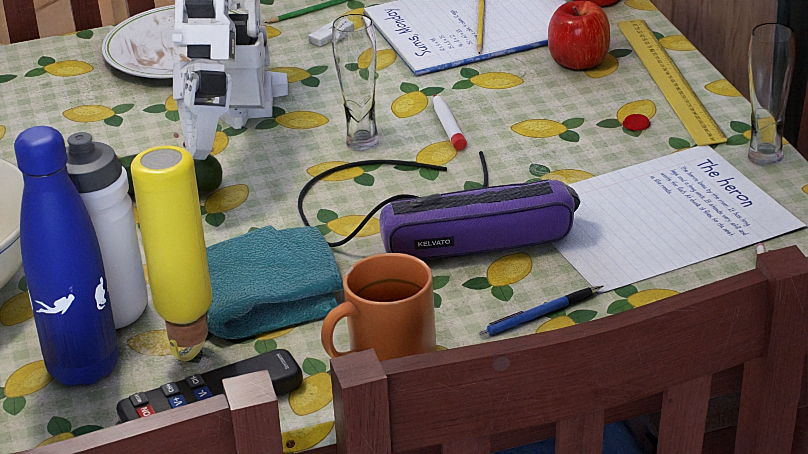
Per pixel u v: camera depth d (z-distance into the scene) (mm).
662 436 1506
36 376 1650
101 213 1630
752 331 1460
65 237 1538
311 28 2219
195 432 1340
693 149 1916
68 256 1545
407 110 2029
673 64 2075
